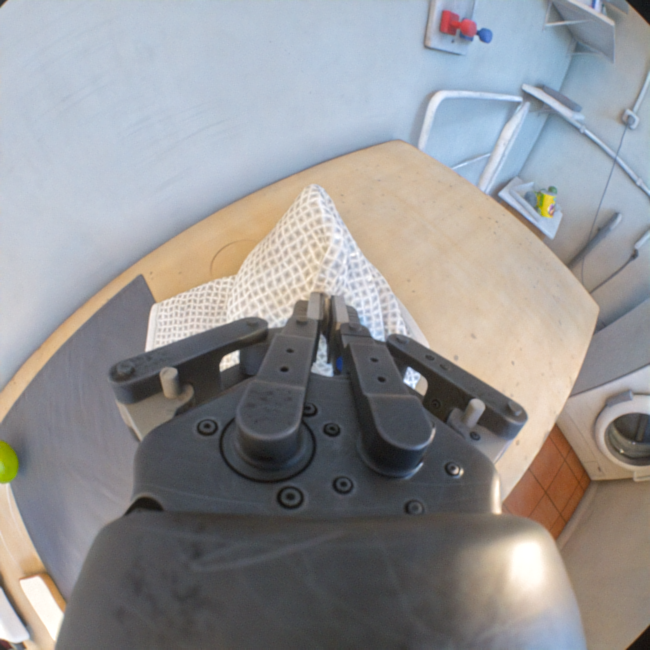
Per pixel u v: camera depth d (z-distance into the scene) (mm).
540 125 682
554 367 183
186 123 174
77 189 146
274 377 60
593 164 601
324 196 146
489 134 510
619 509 401
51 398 172
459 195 279
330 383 71
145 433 52
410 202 268
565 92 485
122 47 81
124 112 128
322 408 61
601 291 887
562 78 430
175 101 150
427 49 217
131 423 60
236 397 61
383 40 187
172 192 221
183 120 169
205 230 253
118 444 161
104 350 195
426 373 83
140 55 97
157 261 238
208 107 173
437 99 287
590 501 608
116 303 217
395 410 51
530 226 868
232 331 88
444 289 218
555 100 370
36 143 88
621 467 475
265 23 126
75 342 198
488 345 195
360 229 248
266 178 284
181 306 200
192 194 238
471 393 70
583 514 588
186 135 183
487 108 405
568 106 357
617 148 434
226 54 138
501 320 205
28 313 173
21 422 156
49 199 130
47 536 108
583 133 550
